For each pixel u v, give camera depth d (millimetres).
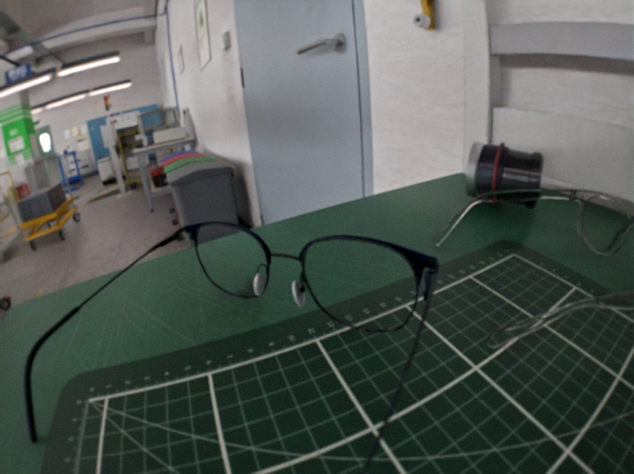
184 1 2158
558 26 200
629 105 209
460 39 388
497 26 262
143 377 108
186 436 84
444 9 384
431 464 70
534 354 100
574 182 257
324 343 125
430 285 87
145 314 154
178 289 177
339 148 799
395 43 506
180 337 136
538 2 253
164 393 101
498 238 203
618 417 60
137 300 167
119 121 6090
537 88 315
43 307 159
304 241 227
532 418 75
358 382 104
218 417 92
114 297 171
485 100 318
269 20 903
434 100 484
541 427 71
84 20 4621
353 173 779
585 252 168
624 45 148
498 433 74
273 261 202
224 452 79
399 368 108
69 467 63
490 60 292
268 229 255
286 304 157
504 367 98
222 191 1551
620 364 80
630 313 102
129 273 200
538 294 134
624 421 58
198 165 1587
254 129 1347
